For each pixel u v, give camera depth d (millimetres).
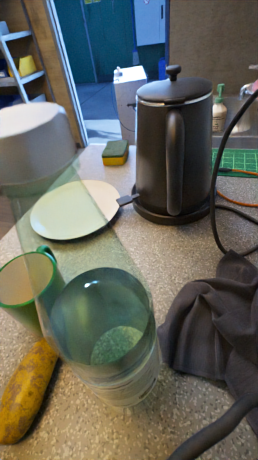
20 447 246
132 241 431
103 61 5021
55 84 2452
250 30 1004
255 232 408
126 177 593
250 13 973
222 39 1048
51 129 67
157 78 4894
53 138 69
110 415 252
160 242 420
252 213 442
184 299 309
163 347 272
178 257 391
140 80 1629
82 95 4745
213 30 1038
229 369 261
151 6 3940
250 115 880
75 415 257
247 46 1038
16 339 326
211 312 302
